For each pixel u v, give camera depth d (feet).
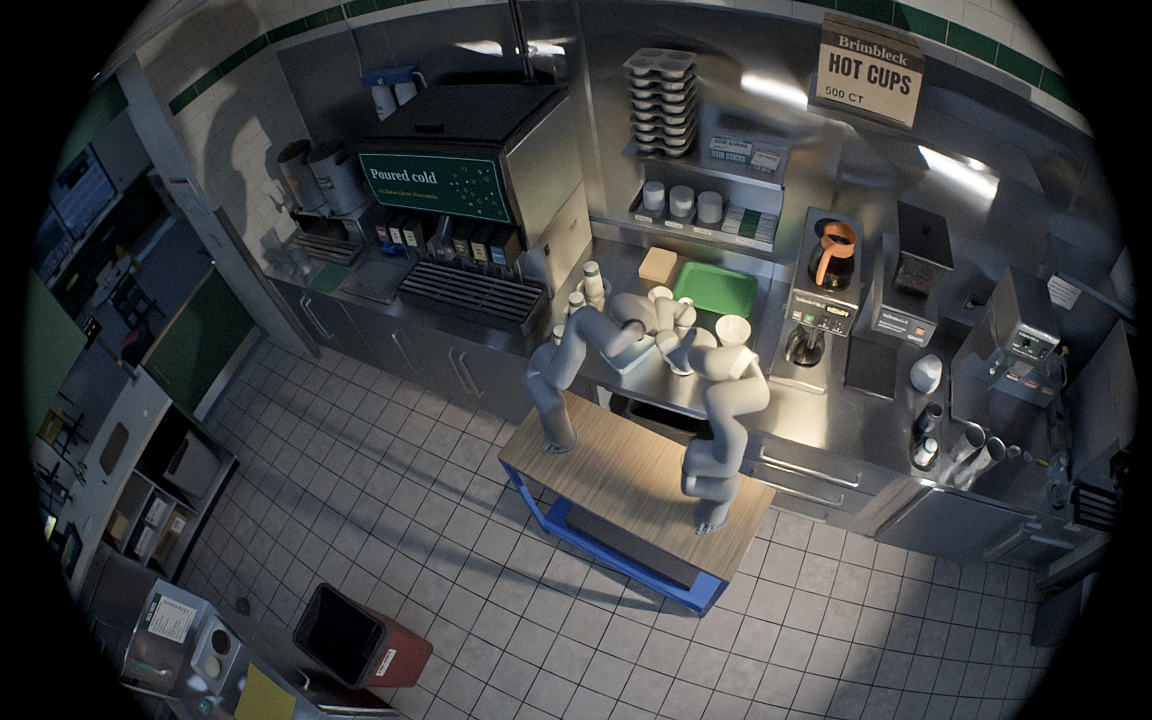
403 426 10.235
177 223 18.996
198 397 10.307
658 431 7.828
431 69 6.845
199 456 8.904
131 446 7.097
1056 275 4.488
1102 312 4.213
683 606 7.522
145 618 4.036
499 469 9.420
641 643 7.249
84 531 5.955
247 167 8.118
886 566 7.203
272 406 11.027
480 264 7.048
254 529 9.090
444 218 6.619
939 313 6.170
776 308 7.009
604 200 7.777
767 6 4.267
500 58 6.287
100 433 7.457
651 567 7.226
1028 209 4.201
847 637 6.646
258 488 9.696
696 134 5.990
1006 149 3.696
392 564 8.483
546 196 6.527
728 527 5.260
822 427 5.843
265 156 8.441
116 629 5.970
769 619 7.136
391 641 6.087
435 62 6.704
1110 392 3.819
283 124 8.541
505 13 5.619
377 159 6.093
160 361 8.966
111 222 17.829
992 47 3.075
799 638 6.835
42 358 2.656
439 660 7.358
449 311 7.604
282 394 11.205
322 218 8.430
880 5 3.554
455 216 6.596
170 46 5.170
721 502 4.642
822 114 4.199
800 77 4.802
